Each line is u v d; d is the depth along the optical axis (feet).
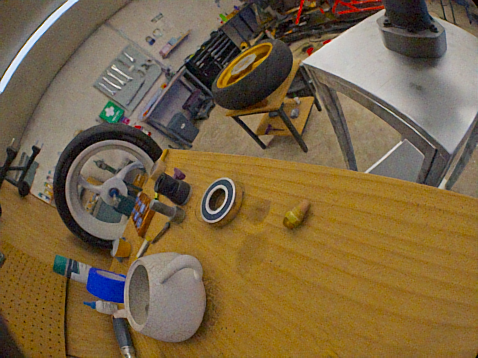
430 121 0.407
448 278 0.165
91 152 1.971
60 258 1.075
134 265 0.663
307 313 0.401
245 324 0.498
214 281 0.679
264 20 7.022
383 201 0.401
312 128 4.297
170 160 1.667
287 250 0.548
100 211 5.936
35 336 0.334
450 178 1.189
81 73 5.526
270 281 0.531
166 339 0.471
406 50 0.508
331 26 5.137
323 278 0.428
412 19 0.336
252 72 2.687
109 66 6.298
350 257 0.405
